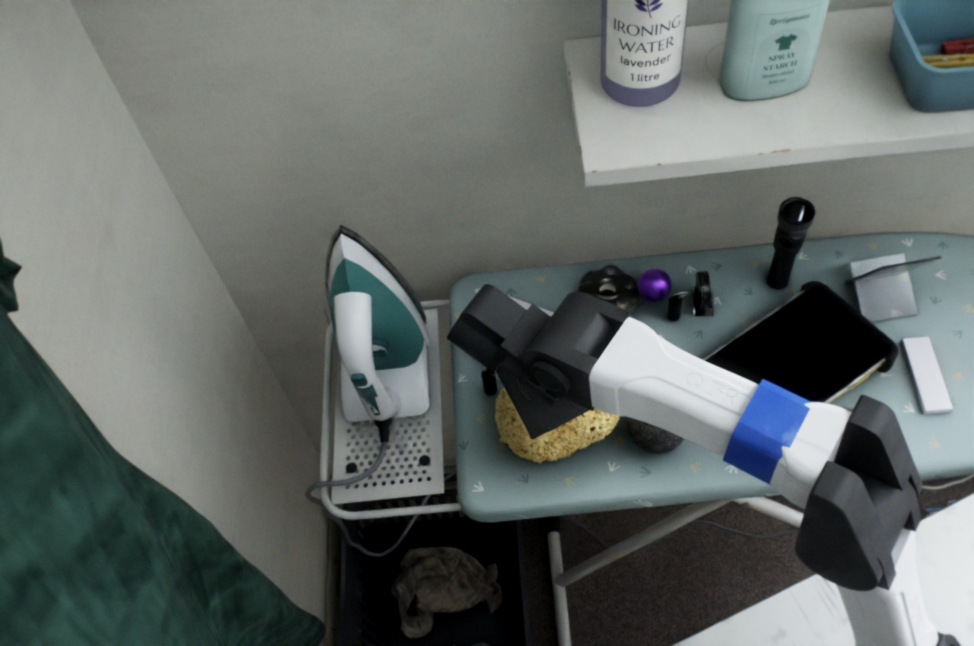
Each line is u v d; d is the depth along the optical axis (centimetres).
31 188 81.4
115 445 92.9
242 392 134.6
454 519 191.0
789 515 157.0
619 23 86.0
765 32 85.8
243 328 138.1
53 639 60.8
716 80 94.9
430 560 185.6
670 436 106.5
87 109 93.9
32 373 61.7
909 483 70.5
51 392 64.2
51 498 62.3
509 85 104.9
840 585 71.8
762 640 102.0
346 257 101.8
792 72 90.3
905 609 76.4
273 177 114.4
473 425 115.3
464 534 198.4
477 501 109.8
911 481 70.6
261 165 112.6
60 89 88.4
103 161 96.6
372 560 196.9
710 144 90.3
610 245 130.0
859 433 66.9
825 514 64.8
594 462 111.4
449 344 148.1
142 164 106.8
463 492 110.7
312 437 170.7
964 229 132.6
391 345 112.6
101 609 66.3
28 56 82.7
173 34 96.2
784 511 156.1
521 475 111.2
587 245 129.6
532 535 197.1
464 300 125.7
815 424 67.0
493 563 192.8
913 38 94.0
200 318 120.5
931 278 121.8
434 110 107.2
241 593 99.0
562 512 110.3
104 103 98.1
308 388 156.3
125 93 102.1
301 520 159.7
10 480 58.3
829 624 102.4
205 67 100.0
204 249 124.8
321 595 168.3
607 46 89.6
